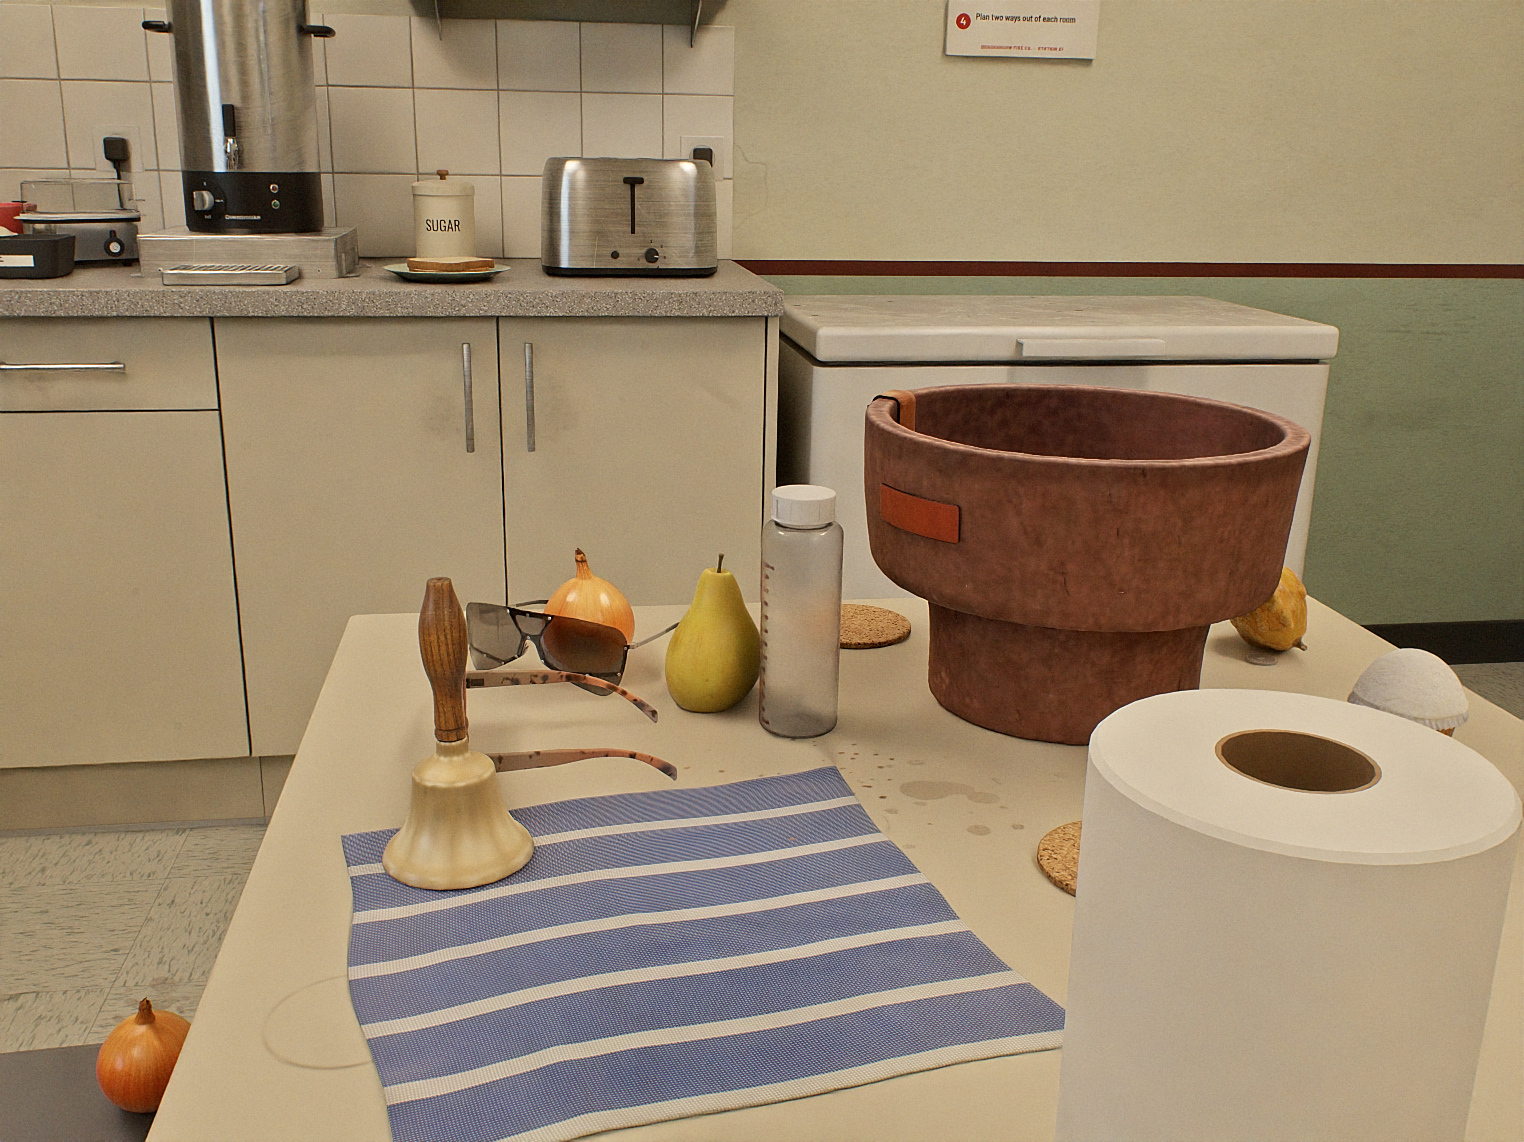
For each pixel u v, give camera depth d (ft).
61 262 7.208
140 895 7.178
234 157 7.205
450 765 2.504
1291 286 9.795
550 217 7.674
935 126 9.126
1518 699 10.125
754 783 2.900
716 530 7.660
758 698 3.368
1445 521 10.488
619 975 2.228
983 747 3.114
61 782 7.715
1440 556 10.563
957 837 2.703
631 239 7.682
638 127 8.829
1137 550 2.831
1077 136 9.283
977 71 9.070
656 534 7.615
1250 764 1.309
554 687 3.413
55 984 6.413
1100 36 9.126
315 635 7.485
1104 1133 1.257
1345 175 9.633
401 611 7.520
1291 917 1.097
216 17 7.165
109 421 7.028
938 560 2.997
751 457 7.577
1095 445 3.672
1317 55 9.375
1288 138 9.502
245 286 6.956
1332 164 9.598
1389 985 1.104
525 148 8.761
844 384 7.516
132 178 8.470
